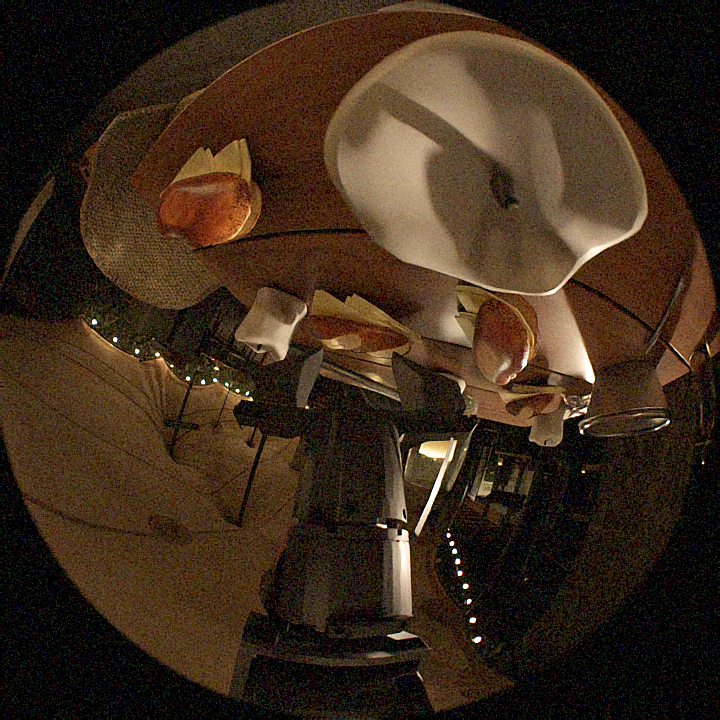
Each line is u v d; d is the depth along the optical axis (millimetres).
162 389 3028
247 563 938
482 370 173
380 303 205
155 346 1946
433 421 130
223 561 785
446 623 497
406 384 163
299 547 56
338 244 146
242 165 77
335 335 216
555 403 193
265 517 2708
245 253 183
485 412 476
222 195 78
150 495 940
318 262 173
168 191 77
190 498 1735
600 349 112
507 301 113
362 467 83
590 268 67
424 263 52
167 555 447
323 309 215
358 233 131
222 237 96
